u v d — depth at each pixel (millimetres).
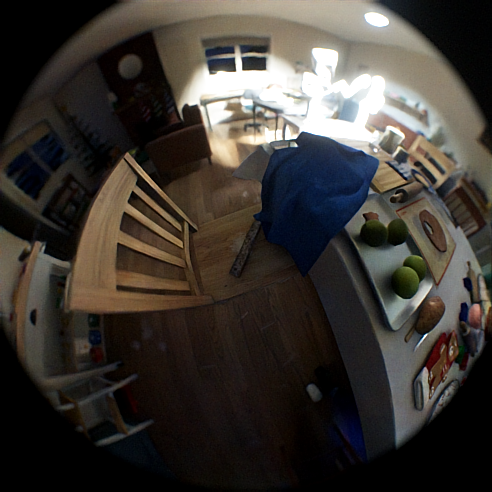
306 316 778
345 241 253
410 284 137
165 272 1001
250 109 1934
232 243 605
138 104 1595
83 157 1671
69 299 70
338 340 279
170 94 1767
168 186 1587
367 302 184
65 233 1247
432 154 374
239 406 473
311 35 1039
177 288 337
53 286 406
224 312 835
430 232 228
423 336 103
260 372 609
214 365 643
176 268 1016
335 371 539
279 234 510
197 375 598
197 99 1884
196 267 1014
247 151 1868
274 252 569
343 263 235
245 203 1313
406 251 217
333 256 265
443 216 248
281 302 846
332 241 258
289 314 798
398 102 1152
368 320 172
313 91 639
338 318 276
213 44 1188
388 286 188
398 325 133
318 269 345
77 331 466
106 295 121
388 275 200
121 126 1905
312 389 464
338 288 265
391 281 183
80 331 494
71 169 1370
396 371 93
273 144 461
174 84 1474
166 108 1901
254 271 534
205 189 1471
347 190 306
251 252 576
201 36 965
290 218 421
